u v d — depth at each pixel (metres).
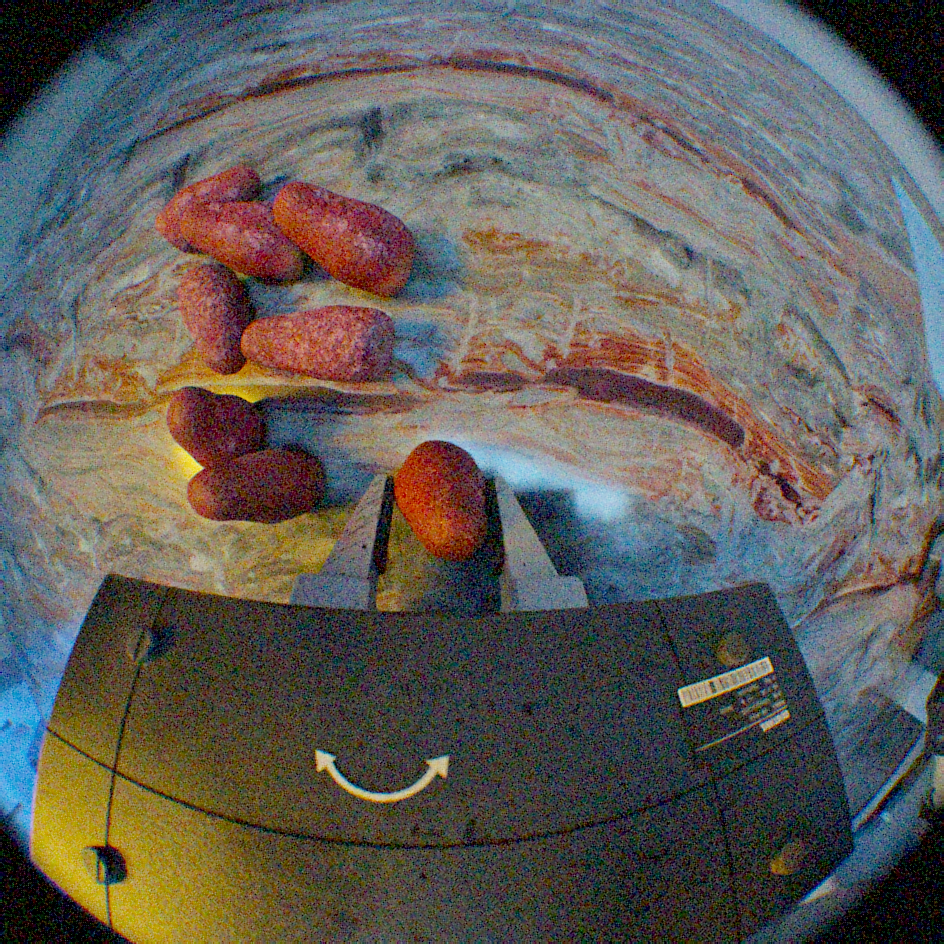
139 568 0.128
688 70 0.091
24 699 0.641
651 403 0.120
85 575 0.129
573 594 0.072
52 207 0.091
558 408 0.120
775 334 0.116
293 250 0.093
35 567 0.129
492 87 0.100
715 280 0.113
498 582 0.128
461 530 0.078
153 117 0.089
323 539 0.126
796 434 0.122
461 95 0.100
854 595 0.135
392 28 0.089
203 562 0.127
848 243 0.105
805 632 0.137
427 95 0.100
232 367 0.096
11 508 0.123
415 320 0.116
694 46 0.085
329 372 0.097
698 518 0.126
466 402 0.120
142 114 0.087
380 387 0.119
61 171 0.085
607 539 0.126
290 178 0.106
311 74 0.095
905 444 0.123
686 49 0.086
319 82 0.096
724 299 0.114
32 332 0.107
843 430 0.121
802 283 0.112
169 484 0.122
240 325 0.098
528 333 0.117
